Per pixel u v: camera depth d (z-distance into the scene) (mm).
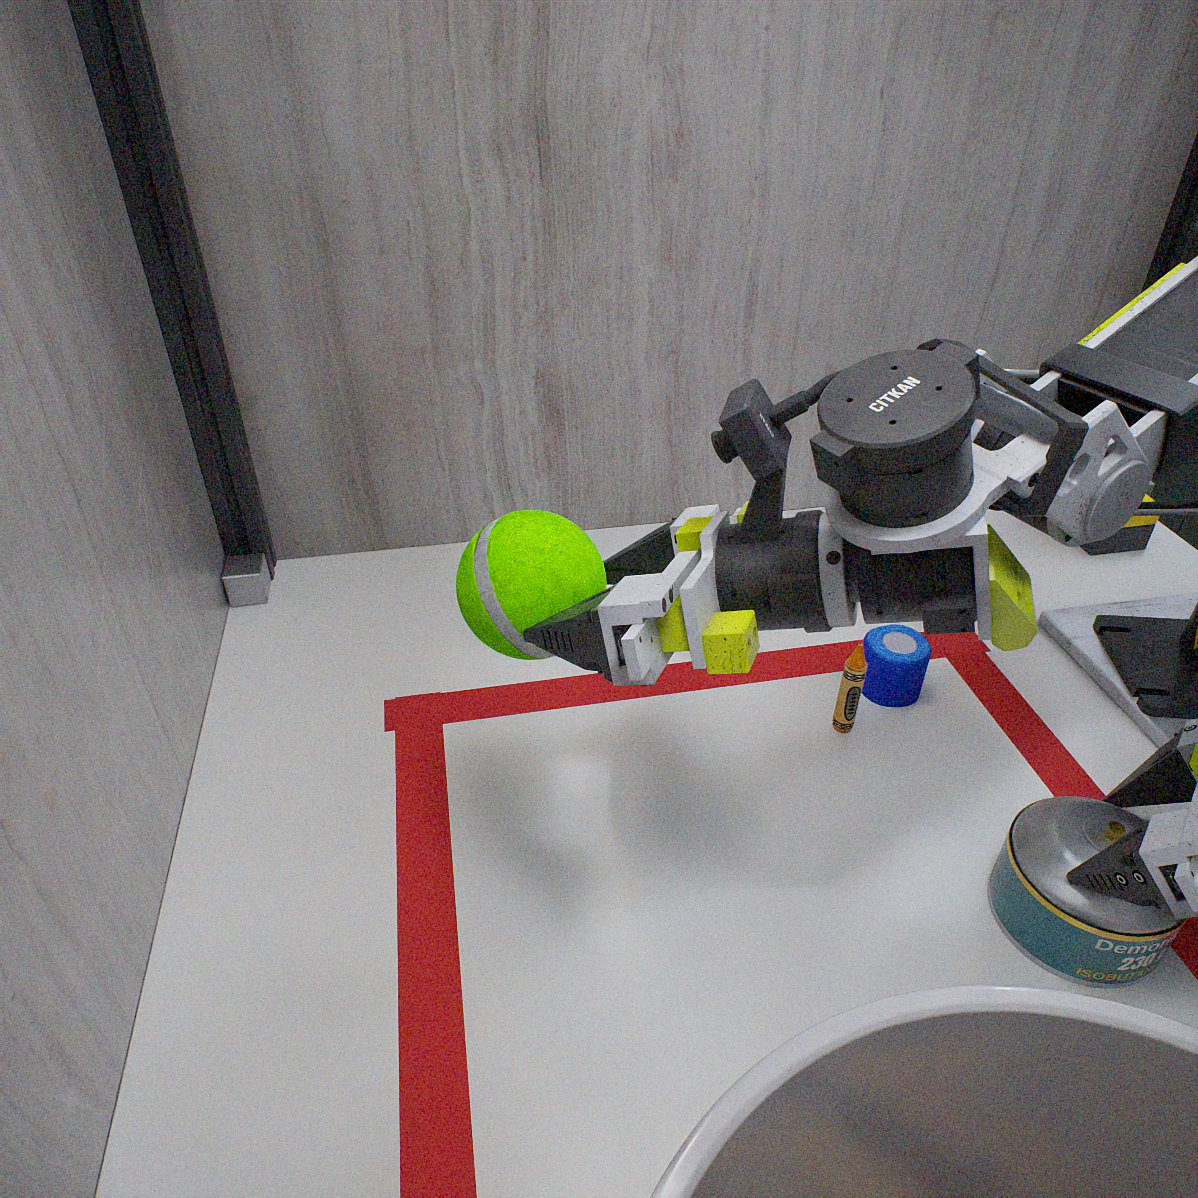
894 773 716
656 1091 518
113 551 604
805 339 928
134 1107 510
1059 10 792
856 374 387
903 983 572
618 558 544
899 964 583
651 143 792
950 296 931
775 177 829
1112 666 800
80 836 506
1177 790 586
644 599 406
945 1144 343
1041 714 771
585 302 863
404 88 733
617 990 568
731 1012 556
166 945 593
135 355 695
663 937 598
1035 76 820
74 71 631
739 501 1029
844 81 793
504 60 735
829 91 795
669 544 529
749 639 425
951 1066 318
